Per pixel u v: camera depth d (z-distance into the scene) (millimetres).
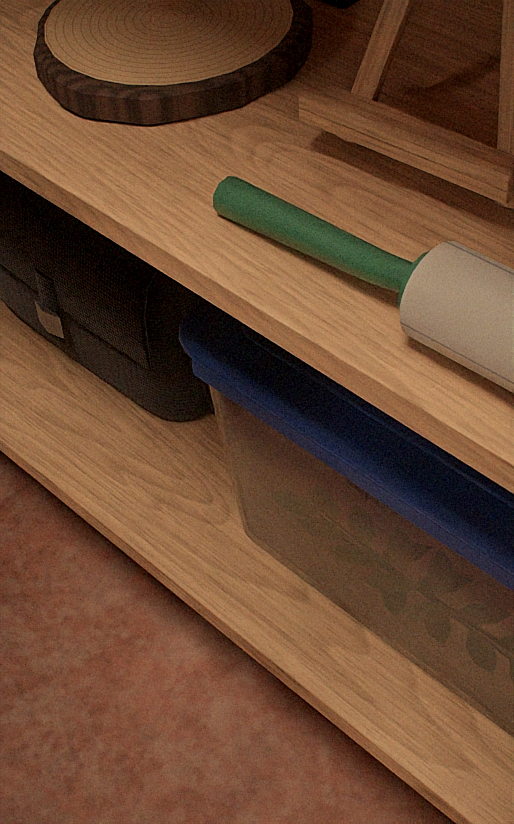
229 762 883
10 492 1068
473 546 654
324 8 802
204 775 876
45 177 686
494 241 628
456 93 725
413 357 572
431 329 546
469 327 531
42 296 979
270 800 861
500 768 775
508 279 532
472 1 800
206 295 630
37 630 968
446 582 846
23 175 704
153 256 647
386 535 907
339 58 758
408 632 848
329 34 778
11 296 1060
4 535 1036
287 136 702
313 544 905
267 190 667
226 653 946
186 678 932
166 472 959
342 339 583
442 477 685
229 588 881
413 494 678
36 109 733
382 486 686
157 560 901
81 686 931
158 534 917
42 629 969
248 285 613
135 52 730
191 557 901
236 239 639
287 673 831
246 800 862
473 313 529
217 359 759
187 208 659
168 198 666
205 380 767
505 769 775
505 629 847
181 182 675
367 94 668
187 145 700
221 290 617
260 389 739
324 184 668
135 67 719
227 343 768
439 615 824
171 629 963
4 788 876
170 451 974
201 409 980
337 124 651
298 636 850
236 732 899
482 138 692
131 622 970
